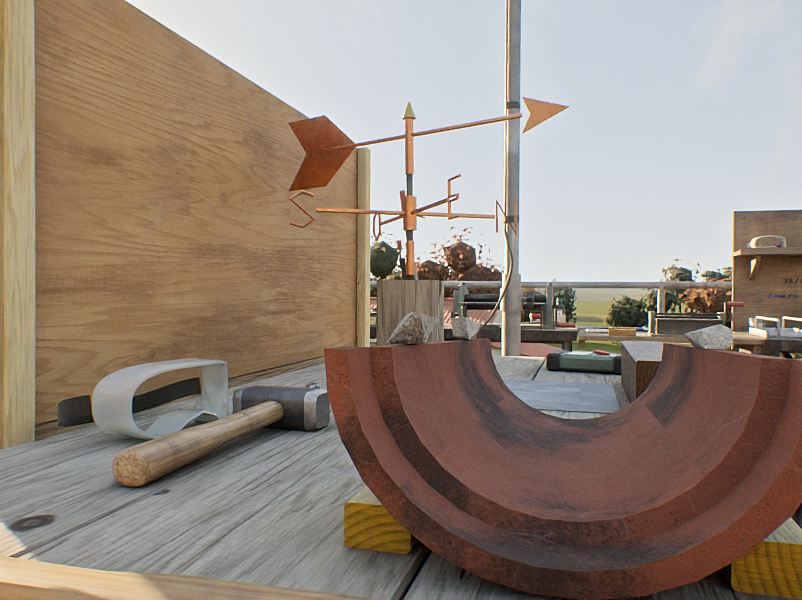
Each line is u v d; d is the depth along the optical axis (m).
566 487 0.441
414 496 0.356
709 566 0.305
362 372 0.381
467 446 0.458
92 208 0.871
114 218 0.911
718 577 0.355
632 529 0.359
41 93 0.789
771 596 0.333
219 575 0.353
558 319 3.557
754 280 3.552
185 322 1.075
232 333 1.218
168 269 1.030
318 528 0.423
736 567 0.338
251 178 1.282
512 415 0.639
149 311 0.986
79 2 0.846
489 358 0.729
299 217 1.498
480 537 0.351
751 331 3.293
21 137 0.728
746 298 3.563
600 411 0.840
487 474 0.428
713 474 0.353
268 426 0.726
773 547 0.333
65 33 0.824
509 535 0.368
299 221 1.498
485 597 0.329
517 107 1.832
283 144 1.416
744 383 0.376
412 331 0.438
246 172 1.263
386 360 0.400
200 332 1.117
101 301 0.888
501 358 1.521
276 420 0.707
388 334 1.166
